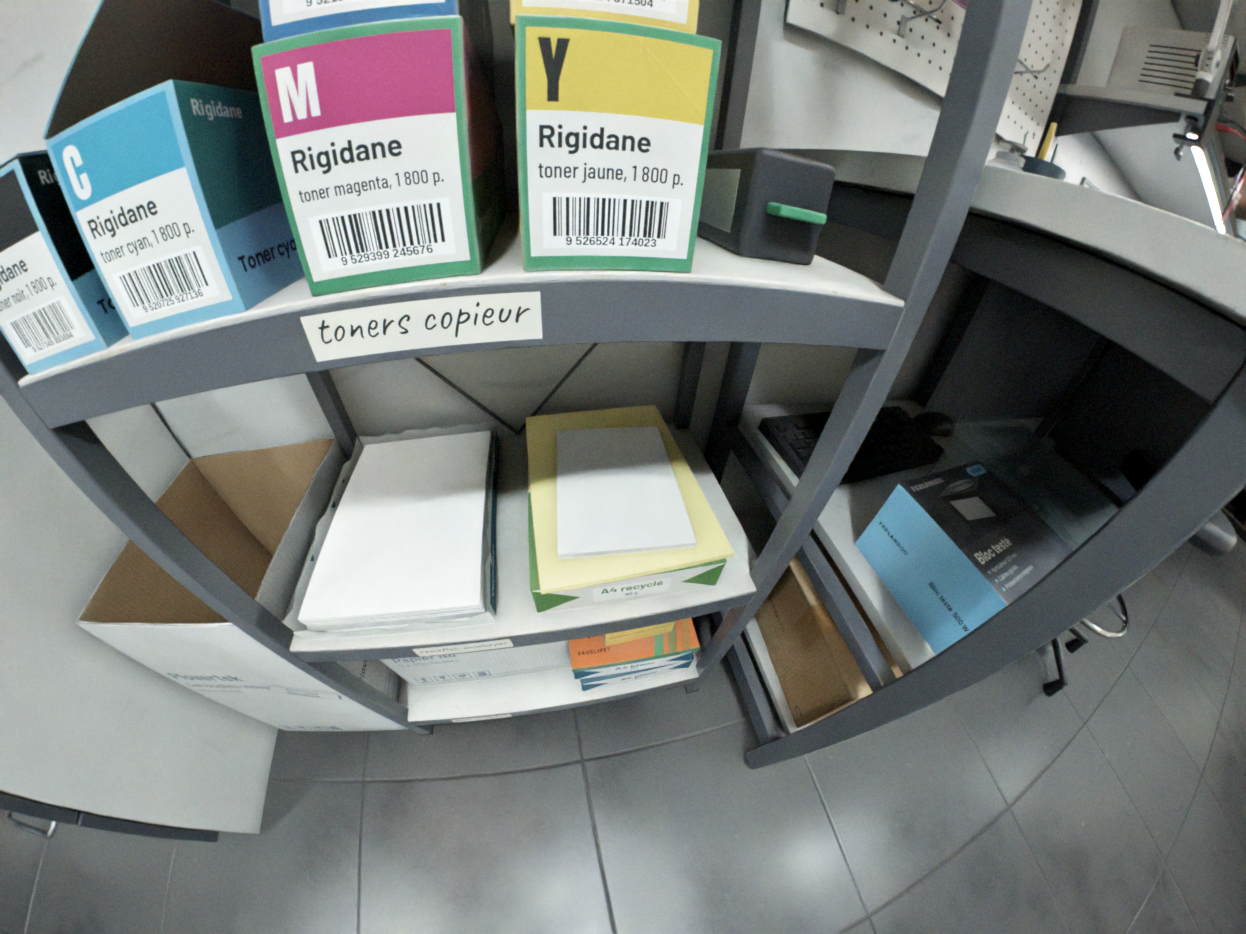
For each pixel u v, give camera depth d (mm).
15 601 142
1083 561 143
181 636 264
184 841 320
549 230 136
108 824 161
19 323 63
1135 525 115
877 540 391
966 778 553
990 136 123
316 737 551
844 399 259
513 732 638
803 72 329
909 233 177
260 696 404
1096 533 137
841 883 442
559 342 167
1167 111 182
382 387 499
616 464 467
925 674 258
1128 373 732
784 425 563
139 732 257
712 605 415
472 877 435
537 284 146
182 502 413
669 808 556
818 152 291
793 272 199
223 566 488
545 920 400
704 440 735
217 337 115
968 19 94
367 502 425
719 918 414
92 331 87
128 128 53
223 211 94
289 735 538
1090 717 593
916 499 338
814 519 336
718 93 341
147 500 167
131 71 50
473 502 444
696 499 445
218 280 103
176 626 251
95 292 84
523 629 365
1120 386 765
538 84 98
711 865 481
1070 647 748
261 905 302
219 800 342
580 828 521
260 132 102
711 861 487
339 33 67
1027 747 576
